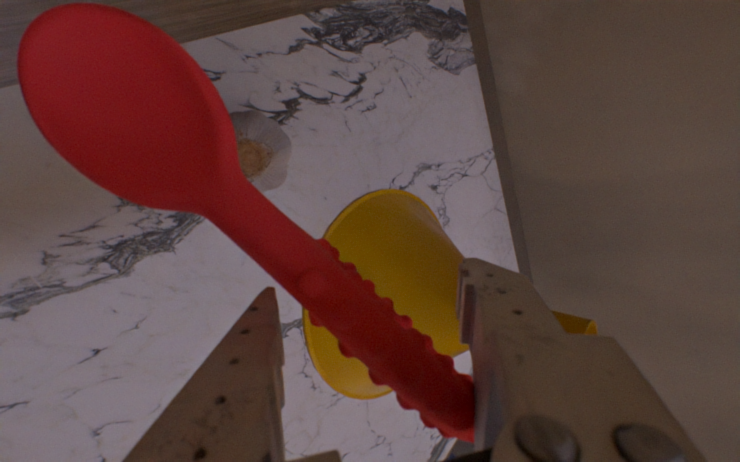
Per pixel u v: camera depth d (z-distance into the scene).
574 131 0.569
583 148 0.573
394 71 0.350
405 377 0.071
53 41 0.071
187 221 0.232
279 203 0.276
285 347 0.288
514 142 0.641
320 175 0.300
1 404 0.179
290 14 0.275
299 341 0.296
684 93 0.463
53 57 0.071
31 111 0.069
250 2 0.254
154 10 0.215
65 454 0.198
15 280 0.180
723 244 0.518
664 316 0.626
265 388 0.062
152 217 0.219
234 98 0.247
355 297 0.072
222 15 0.242
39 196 0.184
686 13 0.427
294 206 0.285
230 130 0.073
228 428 0.054
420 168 0.386
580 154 0.580
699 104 0.460
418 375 0.071
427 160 0.393
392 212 0.328
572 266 0.691
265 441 0.052
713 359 0.609
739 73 0.424
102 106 0.074
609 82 0.508
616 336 0.707
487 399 0.059
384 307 0.076
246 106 0.253
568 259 0.689
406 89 0.363
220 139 0.071
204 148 0.072
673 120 0.484
